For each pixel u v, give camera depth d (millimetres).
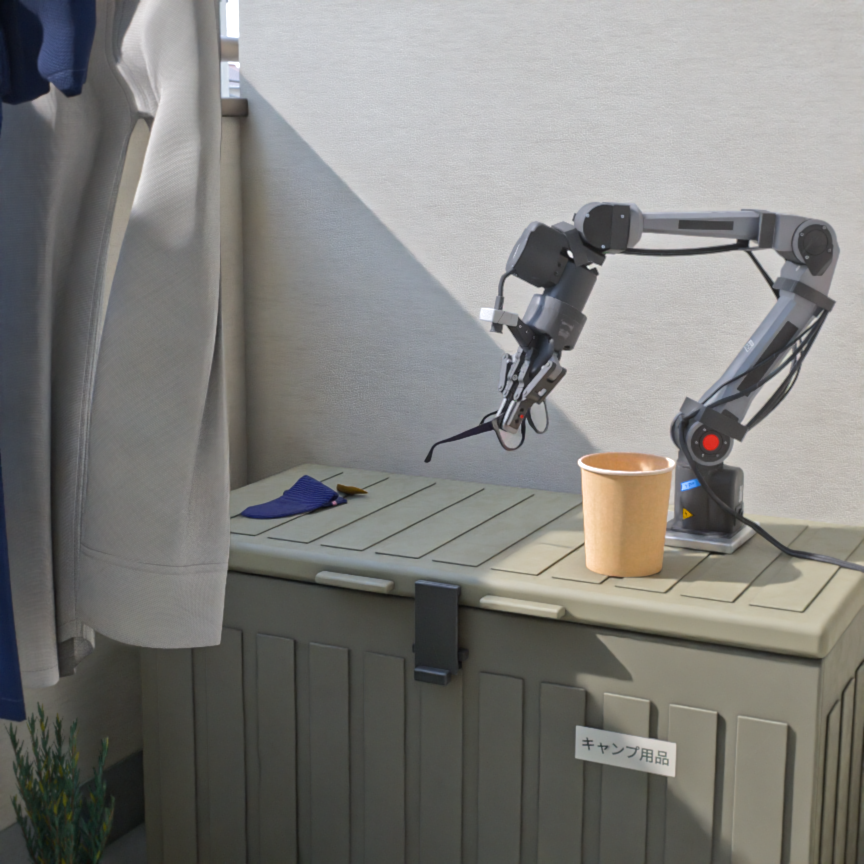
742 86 2213
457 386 2494
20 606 1274
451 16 2388
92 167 1184
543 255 1956
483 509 2224
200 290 1143
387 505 2249
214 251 1140
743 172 2234
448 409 2508
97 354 1211
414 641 1969
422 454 2543
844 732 1884
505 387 2005
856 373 2213
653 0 2247
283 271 2598
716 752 1812
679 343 2320
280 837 2111
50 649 1273
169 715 2159
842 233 2188
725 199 2252
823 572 1922
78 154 1180
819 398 2242
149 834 2218
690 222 1979
